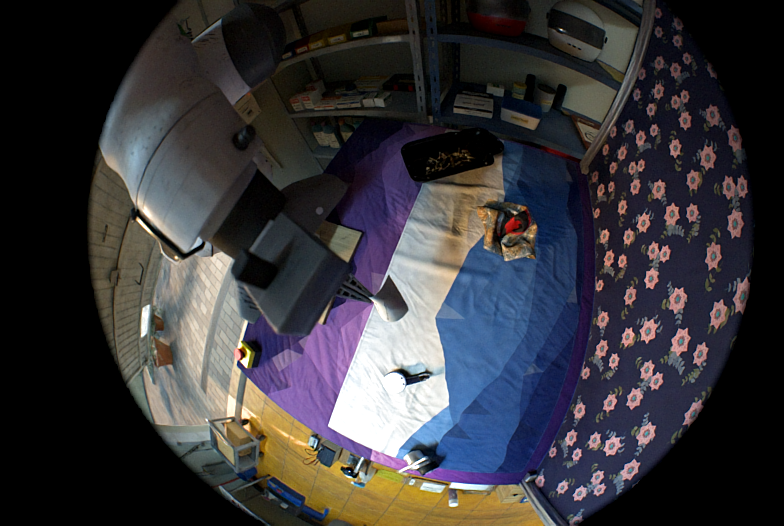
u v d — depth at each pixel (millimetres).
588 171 641
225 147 62
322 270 72
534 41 486
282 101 977
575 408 294
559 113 833
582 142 725
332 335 487
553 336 432
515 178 670
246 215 87
